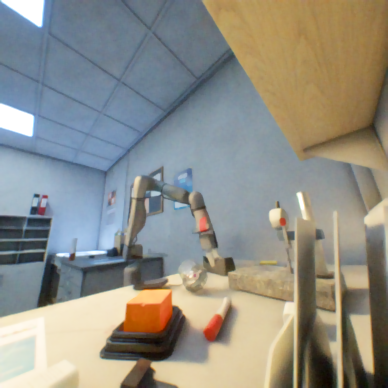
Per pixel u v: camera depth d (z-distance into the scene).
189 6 1.159
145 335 0.205
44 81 1.626
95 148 2.810
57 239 2.797
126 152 2.987
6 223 2.392
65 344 0.225
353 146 0.544
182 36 1.329
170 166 1.894
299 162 0.950
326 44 0.290
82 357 0.197
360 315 0.260
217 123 1.475
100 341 0.228
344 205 0.781
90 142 2.639
